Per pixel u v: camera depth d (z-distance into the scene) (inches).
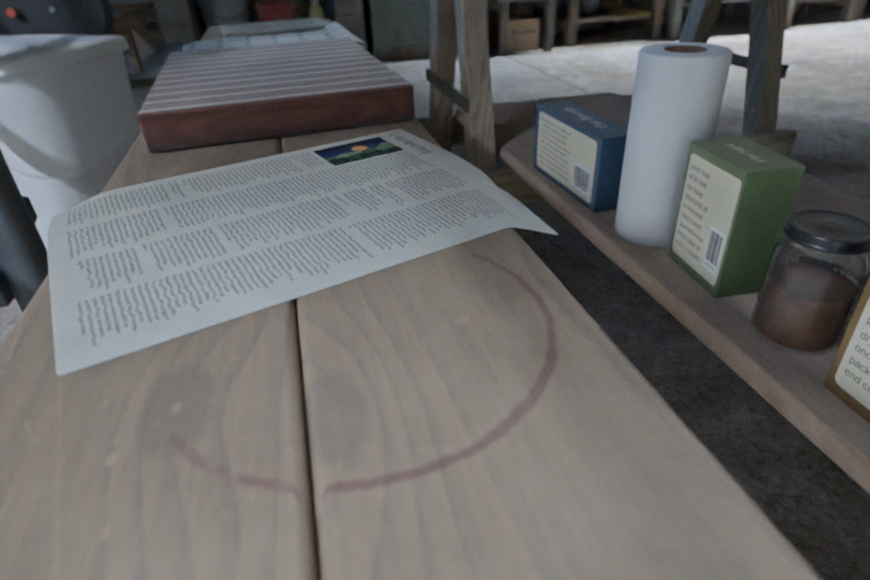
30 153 39.79
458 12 38.03
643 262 26.14
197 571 6.12
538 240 50.68
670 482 6.87
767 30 42.99
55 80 38.82
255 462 7.38
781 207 21.50
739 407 32.27
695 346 37.09
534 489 6.86
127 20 52.33
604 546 6.19
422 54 128.49
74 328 10.12
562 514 6.55
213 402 8.38
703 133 24.42
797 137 72.16
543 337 9.42
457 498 6.79
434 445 7.51
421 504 6.74
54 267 12.11
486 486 6.92
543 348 9.18
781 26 43.16
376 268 11.56
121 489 7.09
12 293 24.60
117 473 7.31
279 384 8.66
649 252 26.92
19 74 37.18
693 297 23.52
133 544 6.43
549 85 101.65
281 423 7.96
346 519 6.60
